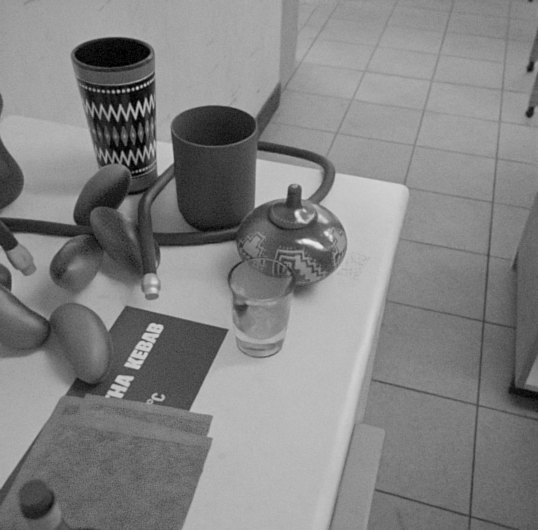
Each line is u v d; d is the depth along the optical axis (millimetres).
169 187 764
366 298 629
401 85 2945
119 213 642
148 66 662
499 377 1679
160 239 674
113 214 637
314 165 2426
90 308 610
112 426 503
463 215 2207
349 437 524
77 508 452
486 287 1937
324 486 479
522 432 1554
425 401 1615
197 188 658
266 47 2444
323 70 3047
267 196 755
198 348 575
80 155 812
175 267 657
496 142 2579
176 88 1714
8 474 480
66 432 499
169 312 609
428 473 1465
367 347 587
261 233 601
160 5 1529
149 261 599
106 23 1315
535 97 2673
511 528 1374
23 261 556
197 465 479
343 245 612
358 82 2960
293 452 498
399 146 2542
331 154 2487
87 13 1242
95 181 666
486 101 2841
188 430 506
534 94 2666
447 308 1866
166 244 678
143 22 1465
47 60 1151
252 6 2185
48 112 1184
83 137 845
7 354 566
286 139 2564
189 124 688
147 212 648
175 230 703
